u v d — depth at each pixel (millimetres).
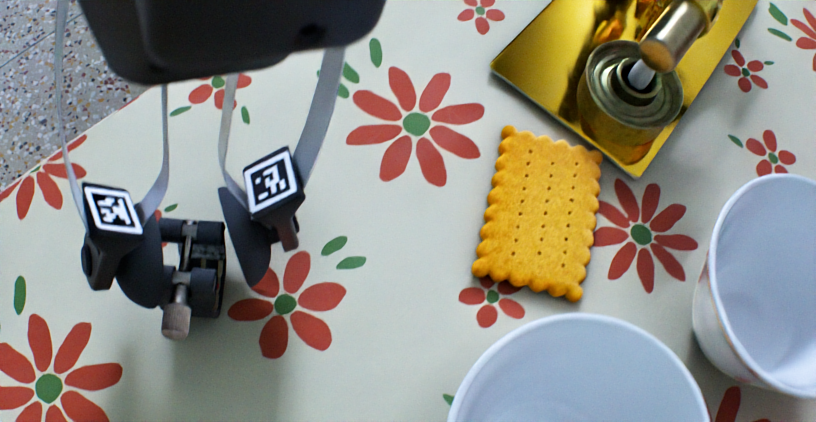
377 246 319
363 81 352
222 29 115
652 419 258
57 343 285
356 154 336
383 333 304
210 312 274
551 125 354
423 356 302
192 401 283
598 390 273
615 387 267
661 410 254
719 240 287
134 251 253
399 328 306
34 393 275
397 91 352
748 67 387
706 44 383
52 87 1181
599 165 348
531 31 370
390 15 370
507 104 356
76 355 284
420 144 342
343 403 290
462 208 331
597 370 267
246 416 283
